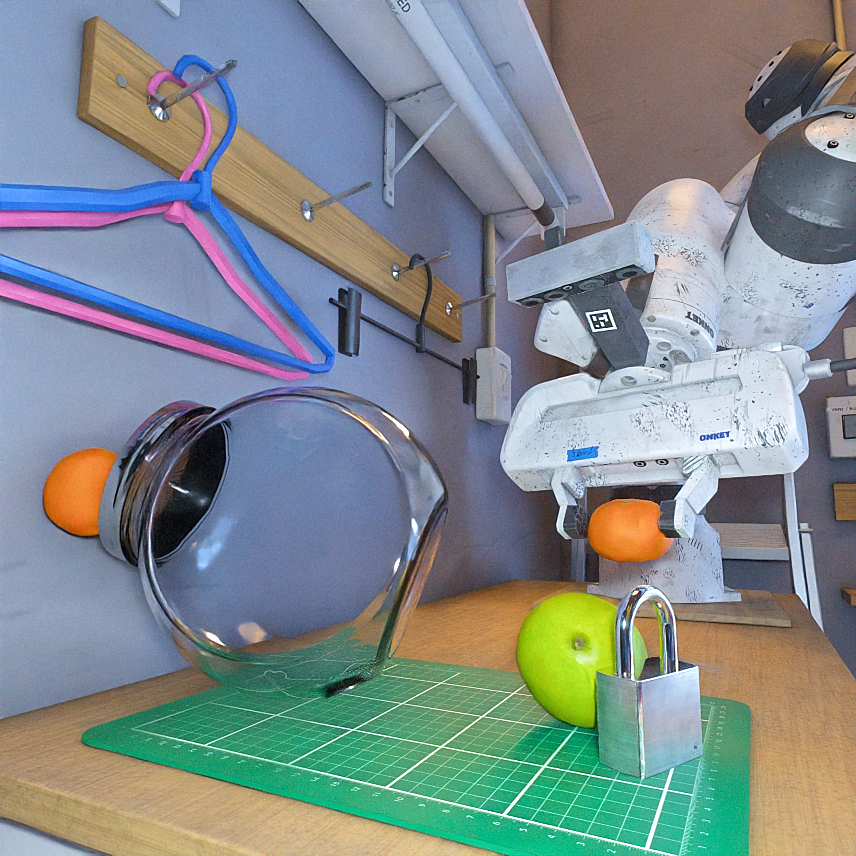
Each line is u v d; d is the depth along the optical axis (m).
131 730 0.313
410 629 0.607
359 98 0.724
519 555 1.143
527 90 0.755
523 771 0.266
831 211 0.383
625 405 0.429
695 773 0.265
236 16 0.546
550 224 0.963
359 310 0.595
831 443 1.177
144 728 0.316
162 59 0.471
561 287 0.384
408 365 0.796
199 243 0.493
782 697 0.387
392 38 0.674
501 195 1.003
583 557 1.198
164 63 0.472
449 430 0.898
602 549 0.387
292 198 0.580
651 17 1.476
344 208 0.658
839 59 0.646
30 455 0.367
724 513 1.273
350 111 0.705
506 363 1.032
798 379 0.373
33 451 0.369
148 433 0.362
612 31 1.515
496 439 1.069
